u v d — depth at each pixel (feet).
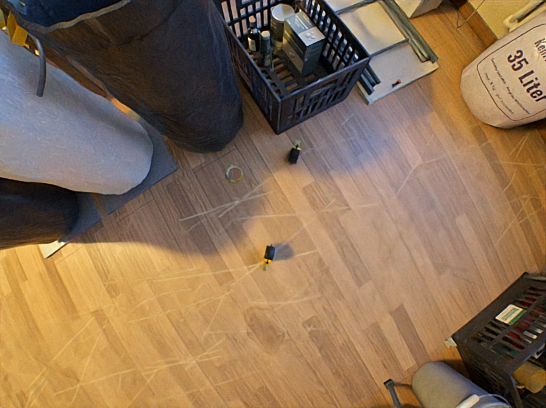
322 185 2.399
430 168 2.412
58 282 2.329
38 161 1.123
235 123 2.065
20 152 0.998
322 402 2.243
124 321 2.303
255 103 2.458
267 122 2.444
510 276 2.326
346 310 2.314
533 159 2.423
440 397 1.795
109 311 2.310
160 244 2.361
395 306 2.314
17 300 2.310
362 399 2.242
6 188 1.472
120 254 2.353
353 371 2.267
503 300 2.205
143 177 2.219
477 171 2.411
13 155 0.971
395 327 2.298
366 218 2.377
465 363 2.215
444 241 2.358
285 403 2.243
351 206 2.385
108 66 0.848
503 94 1.912
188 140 1.855
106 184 1.817
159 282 2.334
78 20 0.583
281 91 2.414
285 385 2.259
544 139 2.416
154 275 2.339
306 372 2.269
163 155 2.383
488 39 2.430
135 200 2.391
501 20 2.177
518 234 2.360
